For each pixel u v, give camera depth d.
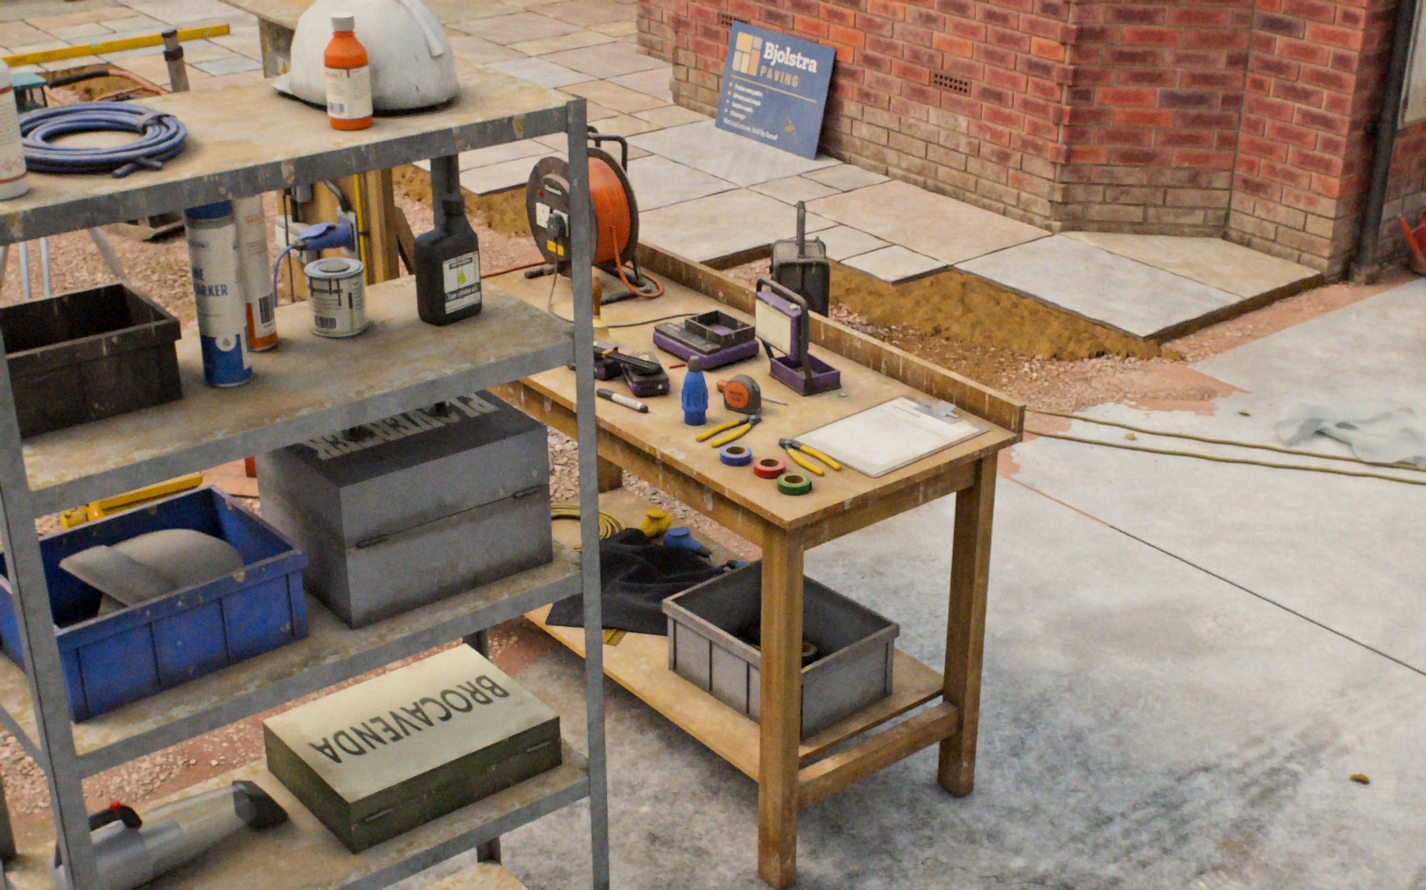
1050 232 7.203
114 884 2.838
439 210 3.075
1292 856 3.818
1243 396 5.921
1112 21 6.826
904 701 3.883
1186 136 6.976
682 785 4.022
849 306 6.583
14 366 2.451
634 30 10.190
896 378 3.846
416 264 2.854
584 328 2.841
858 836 3.866
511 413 2.979
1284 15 6.663
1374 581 4.852
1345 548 5.013
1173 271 6.800
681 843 3.840
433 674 3.290
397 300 2.978
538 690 4.354
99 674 2.605
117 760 2.582
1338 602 4.752
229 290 2.604
